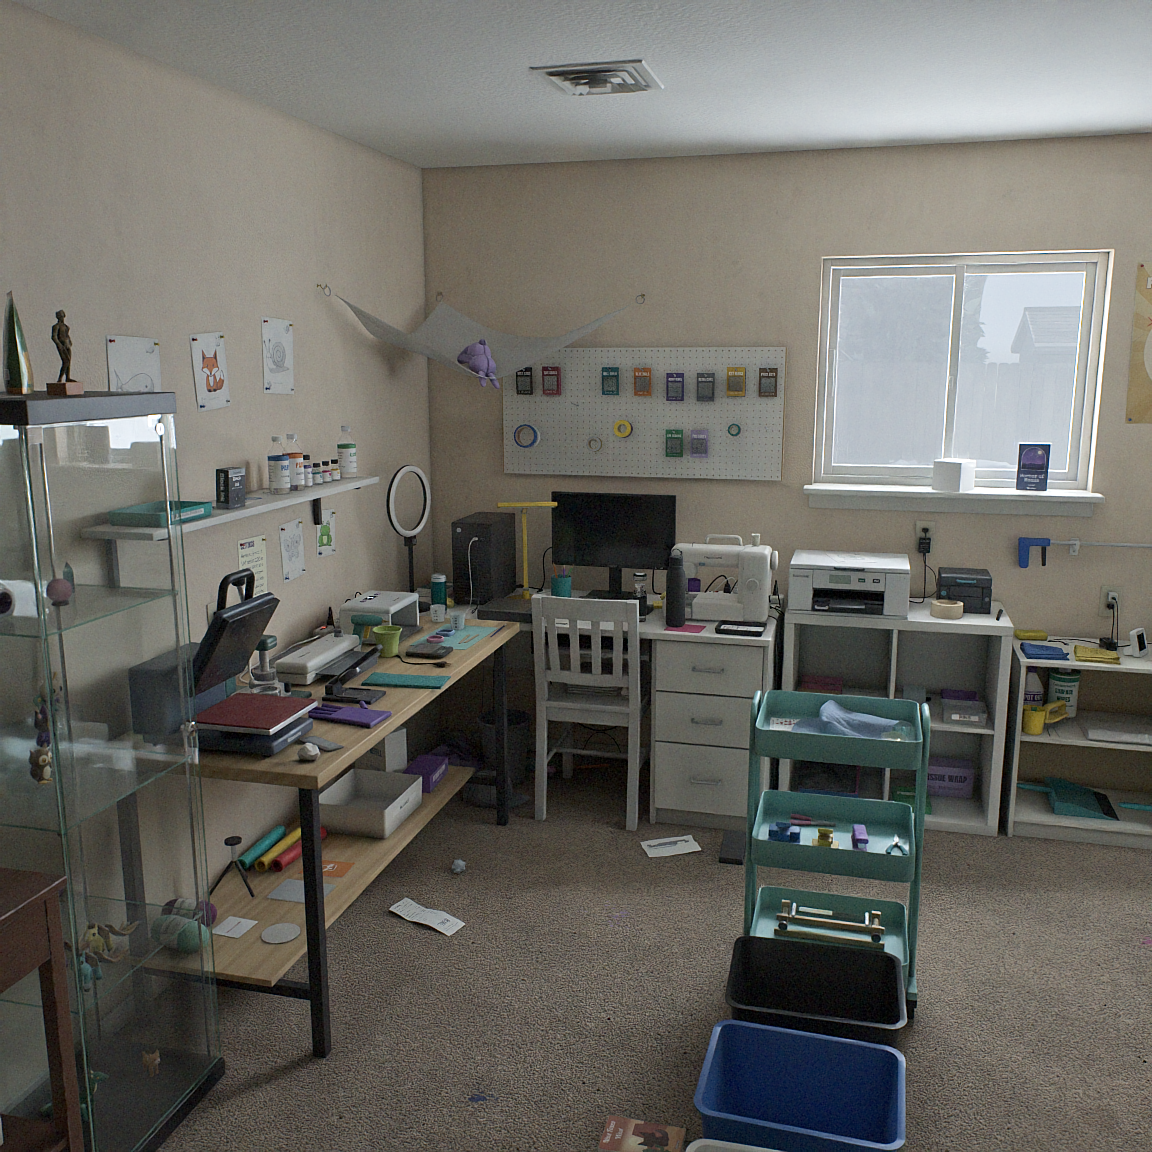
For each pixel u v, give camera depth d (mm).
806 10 2379
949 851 3803
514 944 3208
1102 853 3790
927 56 2753
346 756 2631
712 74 2921
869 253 4029
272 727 2574
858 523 4229
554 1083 2601
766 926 3108
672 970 3073
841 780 4149
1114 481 3969
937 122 3543
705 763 3905
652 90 3097
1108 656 3788
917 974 3054
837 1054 2382
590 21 2453
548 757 4119
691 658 3842
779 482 4275
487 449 4557
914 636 4239
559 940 3229
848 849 2759
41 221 2425
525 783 4403
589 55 2732
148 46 2658
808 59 2775
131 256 2720
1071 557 4056
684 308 4238
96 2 2328
